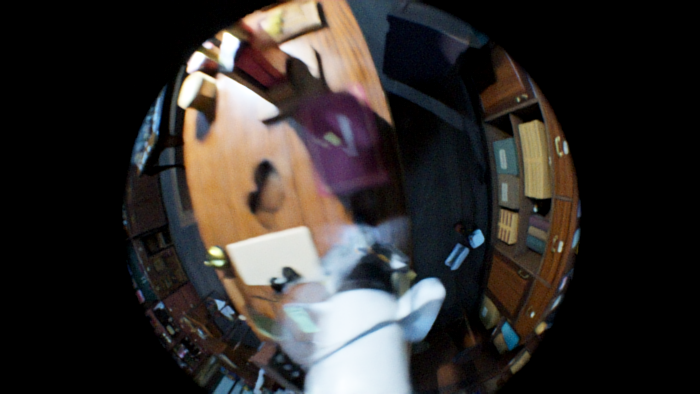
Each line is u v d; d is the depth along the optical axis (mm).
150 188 1276
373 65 238
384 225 326
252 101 282
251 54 118
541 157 449
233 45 99
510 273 798
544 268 454
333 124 228
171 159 1370
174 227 1700
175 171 1408
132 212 890
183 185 1439
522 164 624
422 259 1310
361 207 322
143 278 1055
